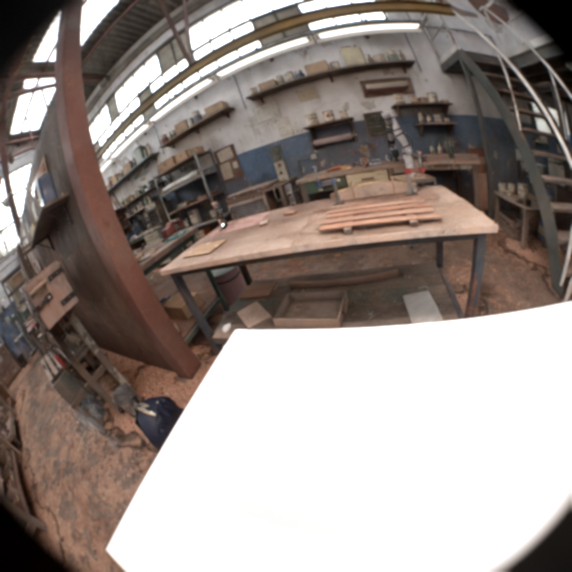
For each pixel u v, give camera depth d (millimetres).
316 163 3256
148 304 1270
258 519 231
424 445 271
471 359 364
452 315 1038
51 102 2049
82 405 1439
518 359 296
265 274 2706
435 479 210
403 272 1519
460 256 1840
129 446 1050
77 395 1044
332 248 922
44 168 855
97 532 365
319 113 2779
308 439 357
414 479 227
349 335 557
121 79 2754
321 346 555
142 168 4075
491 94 1030
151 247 1858
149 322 1263
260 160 3457
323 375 478
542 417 168
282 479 296
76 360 1076
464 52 962
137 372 1756
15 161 2299
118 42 1791
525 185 1423
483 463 186
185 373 1489
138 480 817
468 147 2282
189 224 4118
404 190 1151
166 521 218
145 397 1448
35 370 2351
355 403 395
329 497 249
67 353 1017
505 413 231
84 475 757
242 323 1571
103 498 632
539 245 1436
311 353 545
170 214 3968
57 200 843
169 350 1379
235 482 302
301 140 3103
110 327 1690
